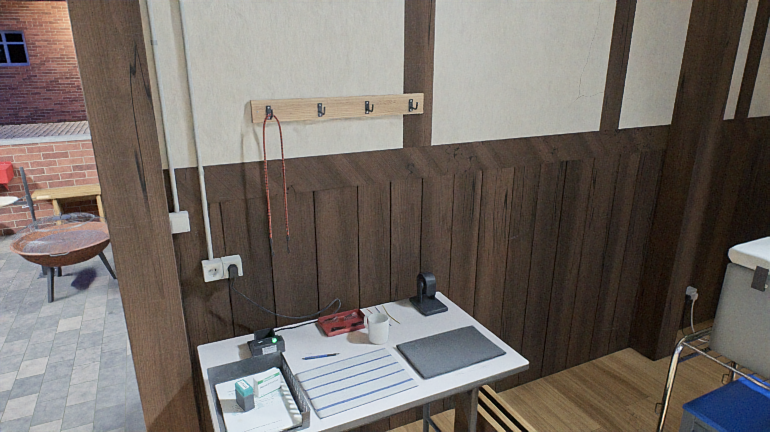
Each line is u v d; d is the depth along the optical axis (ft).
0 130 41.565
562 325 9.368
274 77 5.818
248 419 4.897
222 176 5.893
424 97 6.721
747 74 9.566
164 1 5.124
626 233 9.401
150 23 5.076
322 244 6.723
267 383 5.219
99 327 11.358
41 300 12.603
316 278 6.831
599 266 9.336
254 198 6.136
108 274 14.094
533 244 8.429
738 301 5.196
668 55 8.498
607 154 8.555
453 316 6.876
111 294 12.920
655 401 8.892
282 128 6.032
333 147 6.383
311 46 5.896
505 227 8.039
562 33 7.405
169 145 5.491
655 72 8.481
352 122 6.395
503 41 7.007
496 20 6.861
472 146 7.301
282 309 6.746
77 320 11.656
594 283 9.419
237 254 6.251
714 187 10.186
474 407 6.267
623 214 9.204
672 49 8.497
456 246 7.721
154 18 5.130
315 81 6.037
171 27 5.220
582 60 7.718
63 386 9.331
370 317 6.297
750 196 10.865
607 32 7.770
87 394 9.114
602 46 7.809
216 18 5.377
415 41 6.430
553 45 7.398
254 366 5.631
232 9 5.418
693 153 8.706
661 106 8.791
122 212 4.992
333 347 6.160
